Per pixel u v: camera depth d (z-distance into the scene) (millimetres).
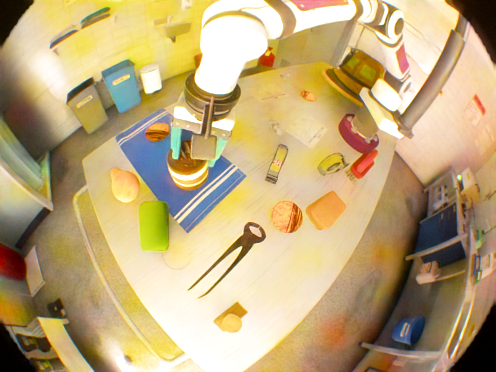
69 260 862
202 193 382
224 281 301
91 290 811
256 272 316
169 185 381
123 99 1578
